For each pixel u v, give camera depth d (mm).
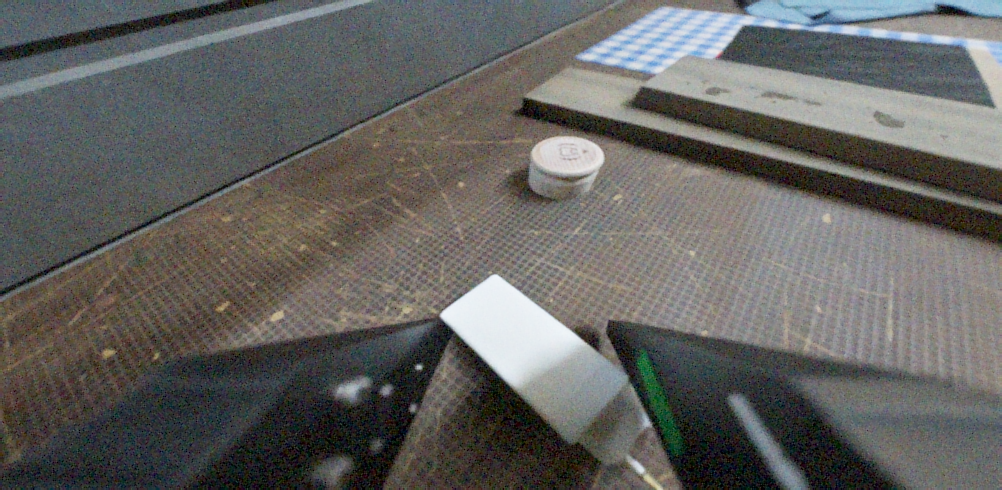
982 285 140
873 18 367
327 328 139
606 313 138
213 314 146
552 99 236
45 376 130
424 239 172
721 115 191
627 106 224
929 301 136
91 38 130
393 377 71
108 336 141
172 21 144
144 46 142
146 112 155
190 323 144
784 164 178
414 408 81
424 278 155
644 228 171
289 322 142
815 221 169
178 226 187
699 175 198
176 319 145
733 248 159
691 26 386
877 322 131
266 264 165
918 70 272
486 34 306
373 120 267
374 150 233
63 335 142
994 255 150
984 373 116
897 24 364
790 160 176
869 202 172
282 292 153
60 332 143
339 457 51
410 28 238
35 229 152
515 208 185
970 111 167
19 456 111
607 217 177
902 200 162
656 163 208
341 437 51
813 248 157
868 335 127
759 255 156
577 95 239
